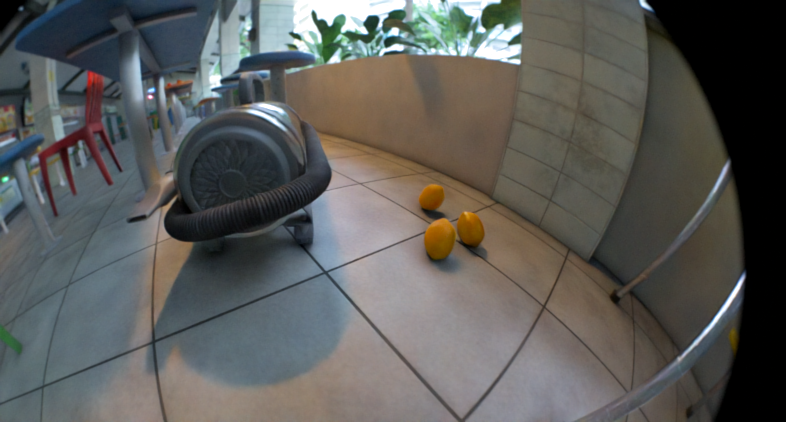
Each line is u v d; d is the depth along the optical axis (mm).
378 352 284
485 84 521
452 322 316
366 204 592
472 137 670
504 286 372
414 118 843
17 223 940
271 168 279
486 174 688
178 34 545
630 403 73
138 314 306
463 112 649
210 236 240
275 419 216
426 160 894
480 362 263
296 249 442
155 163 672
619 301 317
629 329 247
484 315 323
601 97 213
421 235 489
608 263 414
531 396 213
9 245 548
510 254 450
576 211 435
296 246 449
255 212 236
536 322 305
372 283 377
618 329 257
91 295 324
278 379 253
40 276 350
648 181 205
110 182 944
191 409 211
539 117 420
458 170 784
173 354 262
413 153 936
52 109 1194
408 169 856
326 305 341
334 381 254
